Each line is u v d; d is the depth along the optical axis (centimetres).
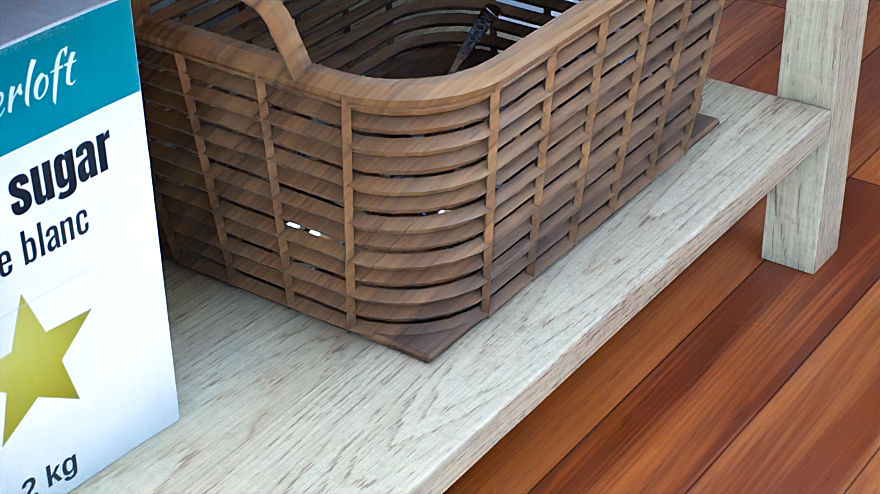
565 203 93.6
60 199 67.6
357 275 81.2
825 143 105.3
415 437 76.7
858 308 106.9
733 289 109.0
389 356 82.2
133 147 70.0
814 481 92.5
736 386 100.0
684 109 97.9
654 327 105.4
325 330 84.2
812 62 103.3
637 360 102.4
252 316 85.3
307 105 76.5
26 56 64.0
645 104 91.2
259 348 82.9
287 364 81.7
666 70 91.9
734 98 105.4
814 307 107.1
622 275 88.1
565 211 88.0
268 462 75.4
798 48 103.5
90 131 67.8
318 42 102.4
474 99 74.7
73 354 71.0
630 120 89.8
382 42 107.2
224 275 87.5
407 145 75.5
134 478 74.6
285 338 83.6
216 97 79.8
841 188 109.6
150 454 76.0
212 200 84.3
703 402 98.7
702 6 98.8
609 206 92.8
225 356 82.4
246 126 79.8
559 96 81.9
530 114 80.2
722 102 104.9
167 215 87.7
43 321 69.0
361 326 83.3
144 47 81.6
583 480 92.8
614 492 91.9
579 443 95.6
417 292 81.5
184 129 82.4
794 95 105.1
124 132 69.3
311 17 101.1
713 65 137.3
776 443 95.4
